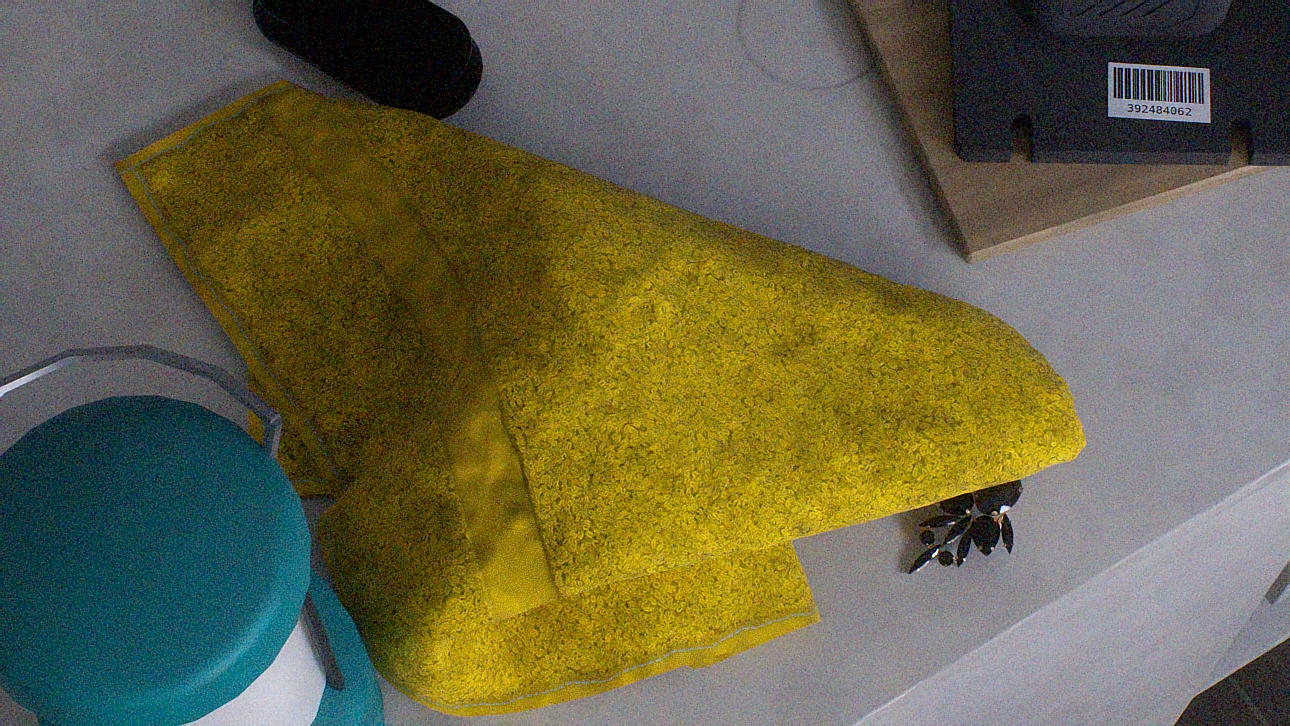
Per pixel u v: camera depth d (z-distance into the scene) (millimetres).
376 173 889
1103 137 901
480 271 854
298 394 869
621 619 821
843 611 845
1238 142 910
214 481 670
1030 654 1020
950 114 916
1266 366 883
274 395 869
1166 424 874
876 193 912
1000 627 843
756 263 855
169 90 931
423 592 805
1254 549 1108
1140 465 867
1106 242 904
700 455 814
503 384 817
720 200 911
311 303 878
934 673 836
